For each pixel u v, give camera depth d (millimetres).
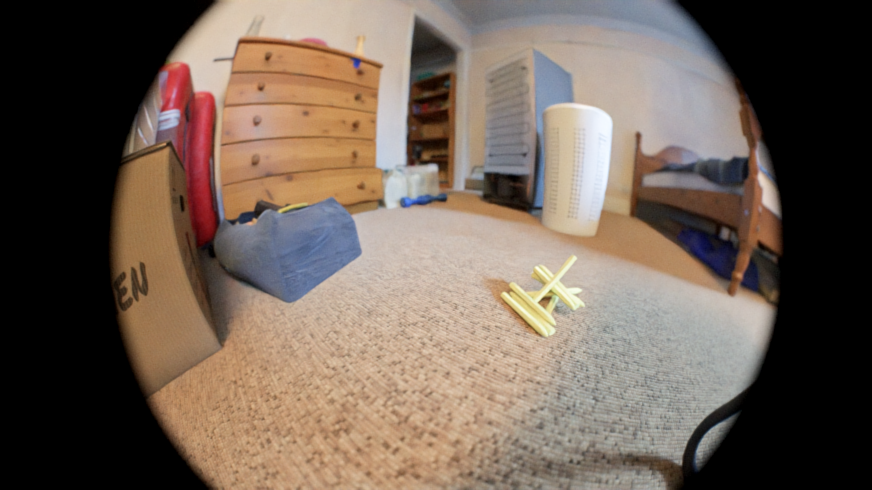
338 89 751
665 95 999
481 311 331
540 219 1084
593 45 1296
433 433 141
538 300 327
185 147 197
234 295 288
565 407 153
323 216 398
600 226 1037
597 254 588
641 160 1480
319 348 227
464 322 305
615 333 247
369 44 1115
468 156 2860
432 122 3020
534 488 77
